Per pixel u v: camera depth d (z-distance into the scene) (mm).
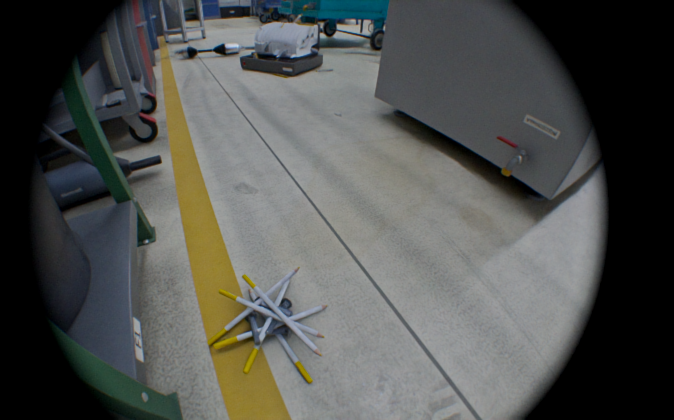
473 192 732
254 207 648
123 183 453
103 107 785
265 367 378
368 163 824
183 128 977
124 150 848
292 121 1046
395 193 712
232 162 800
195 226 591
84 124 356
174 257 523
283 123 1028
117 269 357
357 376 374
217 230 585
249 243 560
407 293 483
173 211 626
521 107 605
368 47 2565
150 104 1070
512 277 512
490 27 593
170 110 1120
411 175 783
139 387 250
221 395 345
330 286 489
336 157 845
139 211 509
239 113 1095
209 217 615
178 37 3136
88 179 595
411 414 334
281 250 549
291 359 390
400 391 358
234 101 1206
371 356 397
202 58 1985
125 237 403
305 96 1282
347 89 1397
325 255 544
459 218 646
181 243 552
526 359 384
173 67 1770
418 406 342
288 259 532
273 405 340
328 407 341
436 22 730
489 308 460
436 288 492
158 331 407
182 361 375
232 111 1111
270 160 816
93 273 348
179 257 524
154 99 1064
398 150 897
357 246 565
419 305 465
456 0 641
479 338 417
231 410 331
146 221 540
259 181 731
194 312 438
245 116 1071
